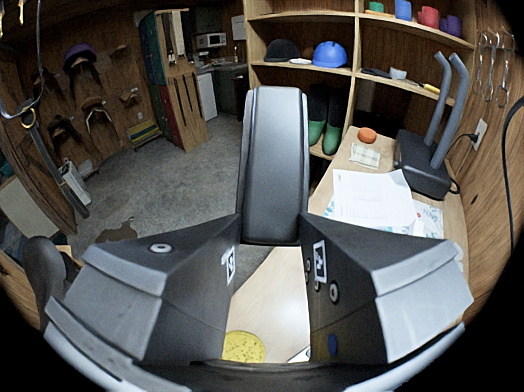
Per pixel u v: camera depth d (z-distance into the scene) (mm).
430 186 348
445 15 362
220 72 2826
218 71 2844
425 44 559
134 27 1965
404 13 431
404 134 547
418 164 394
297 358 131
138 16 1864
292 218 103
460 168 371
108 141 2304
